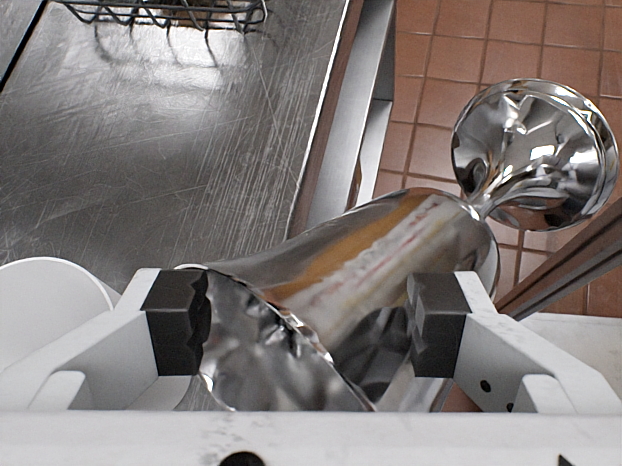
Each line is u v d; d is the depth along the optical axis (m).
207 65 0.389
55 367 0.076
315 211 0.767
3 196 0.373
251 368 0.163
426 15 1.497
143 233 0.345
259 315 0.163
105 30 0.418
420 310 0.096
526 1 1.464
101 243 0.347
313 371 0.169
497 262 0.151
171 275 0.102
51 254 0.350
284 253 0.120
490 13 1.467
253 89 0.375
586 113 0.188
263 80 0.376
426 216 0.140
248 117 0.366
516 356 0.083
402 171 1.326
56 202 0.364
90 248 0.347
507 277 1.190
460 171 0.237
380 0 0.894
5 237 0.360
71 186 0.367
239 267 0.109
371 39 0.867
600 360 0.960
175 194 0.352
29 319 0.246
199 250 0.334
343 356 0.093
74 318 0.268
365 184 1.137
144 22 0.415
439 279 0.102
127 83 0.394
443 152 1.330
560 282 0.627
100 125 0.384
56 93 0.401
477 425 0.059
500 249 1.217
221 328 0.157
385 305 0.111
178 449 0.055
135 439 0.056
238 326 0.160
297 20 0.392
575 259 0.561
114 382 0.089
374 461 0.054
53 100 0.399
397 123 1.380
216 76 0.384
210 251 0.333
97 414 0.060
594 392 0.073
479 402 0.095
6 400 0.070
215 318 0.154
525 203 0.210
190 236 0.339
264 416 0.060
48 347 0.081
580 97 0.189
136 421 0.059
